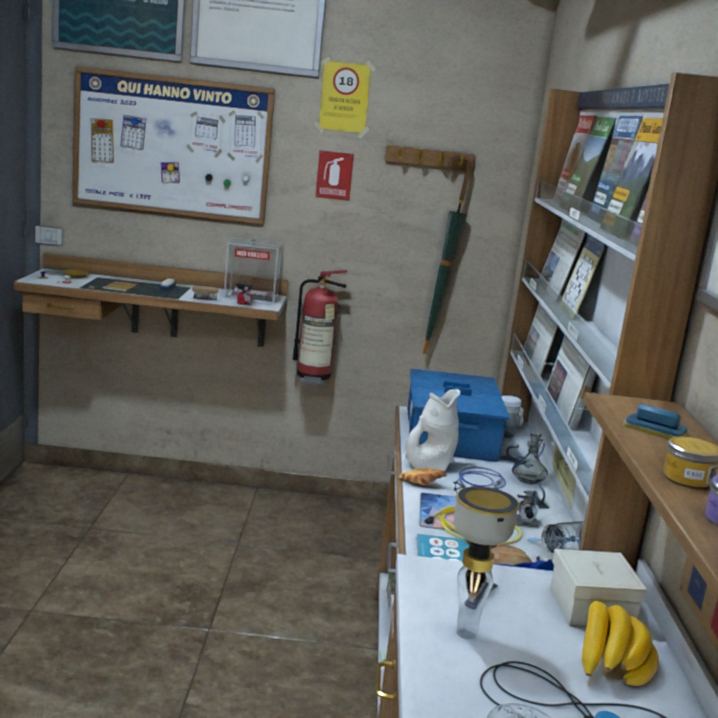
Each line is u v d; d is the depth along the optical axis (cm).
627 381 178.6
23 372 405.2
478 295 394.8
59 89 375.9
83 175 384.1
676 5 206.9
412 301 396.4
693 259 171.6
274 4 363.7
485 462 274.2
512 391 312.7
